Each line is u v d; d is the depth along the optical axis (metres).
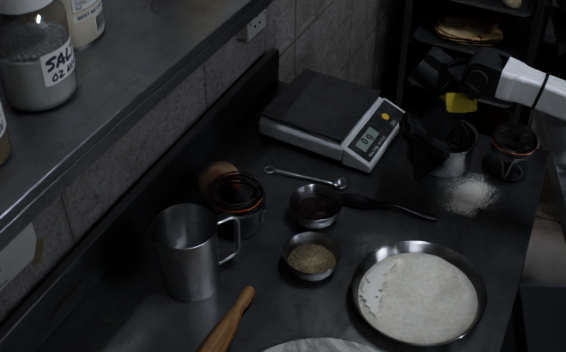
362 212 1.283
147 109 0.686
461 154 1.345
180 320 1.047
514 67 1.093
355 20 2.275
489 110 2.927
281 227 1.242
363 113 1.446
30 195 0.537
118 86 0.676
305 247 1.174
